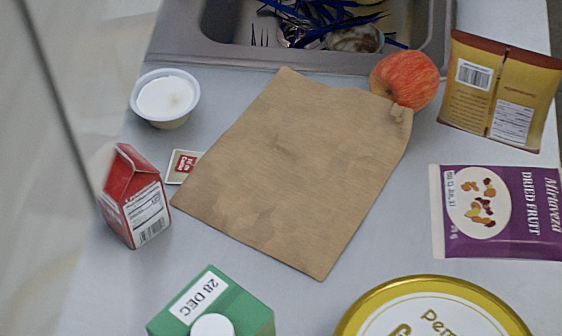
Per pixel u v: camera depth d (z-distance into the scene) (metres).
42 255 0.230
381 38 1.195
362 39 1.242
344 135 1.000
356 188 0.958
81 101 0.250
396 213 0.940
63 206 0.243
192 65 1.092
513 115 0.923
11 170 0.206
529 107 0.904
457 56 0.904
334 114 1.011
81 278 0.906
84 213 0.261
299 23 1.313
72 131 0.241
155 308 0.880
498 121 0.941
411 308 0.781
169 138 1.019
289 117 1.027
